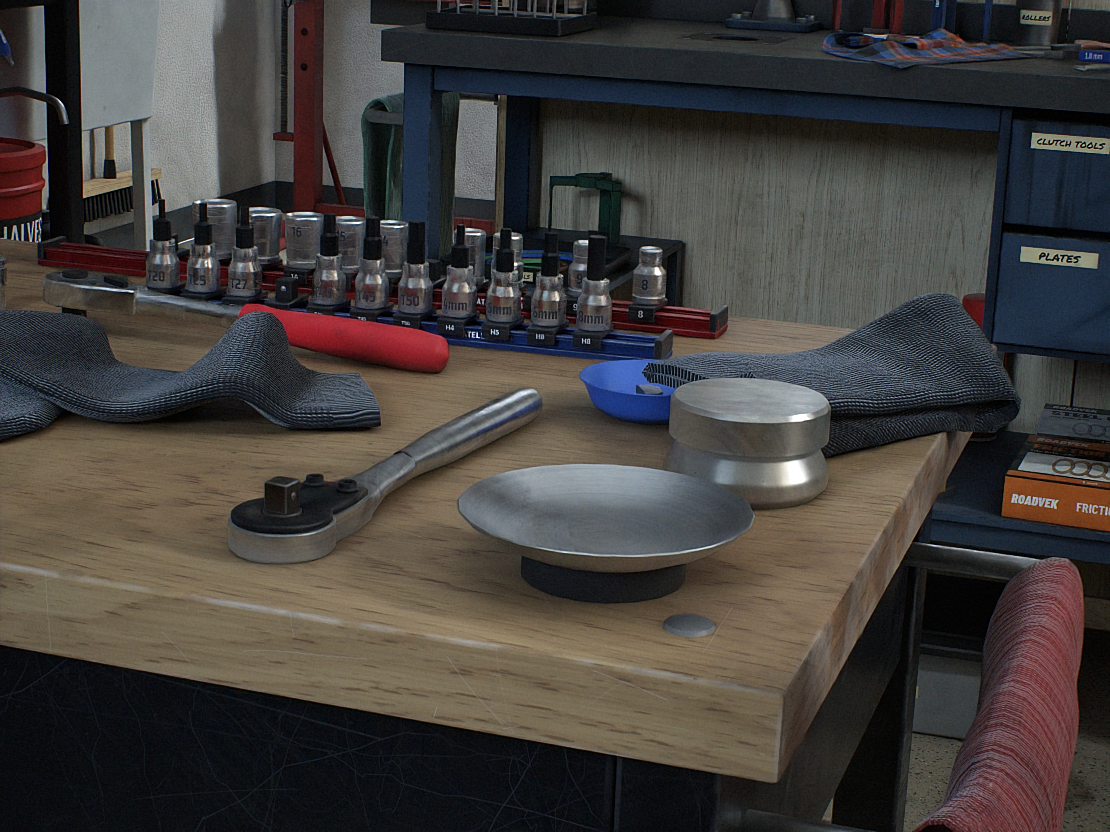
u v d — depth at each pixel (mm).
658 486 718
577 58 2508
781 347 1024
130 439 823
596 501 714
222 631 652
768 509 763
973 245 2888
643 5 2942
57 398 839
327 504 707
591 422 873
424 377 938
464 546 709
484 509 689
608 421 876
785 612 657
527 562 674
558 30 2566
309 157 5920
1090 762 2607
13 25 3951
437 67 2611
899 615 1024
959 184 2874
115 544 698
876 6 2788
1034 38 2693
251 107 6165
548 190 3079
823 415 765
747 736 600
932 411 879
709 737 604
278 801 695
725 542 649
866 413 850
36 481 764
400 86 6160
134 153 4489
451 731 665
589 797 654
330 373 903
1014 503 2505
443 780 671
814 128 2923
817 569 699
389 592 662
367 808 683
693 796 636
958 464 2733
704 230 3013
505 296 994
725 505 696
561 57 2514
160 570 674
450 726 665
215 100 5944
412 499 759
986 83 2353
